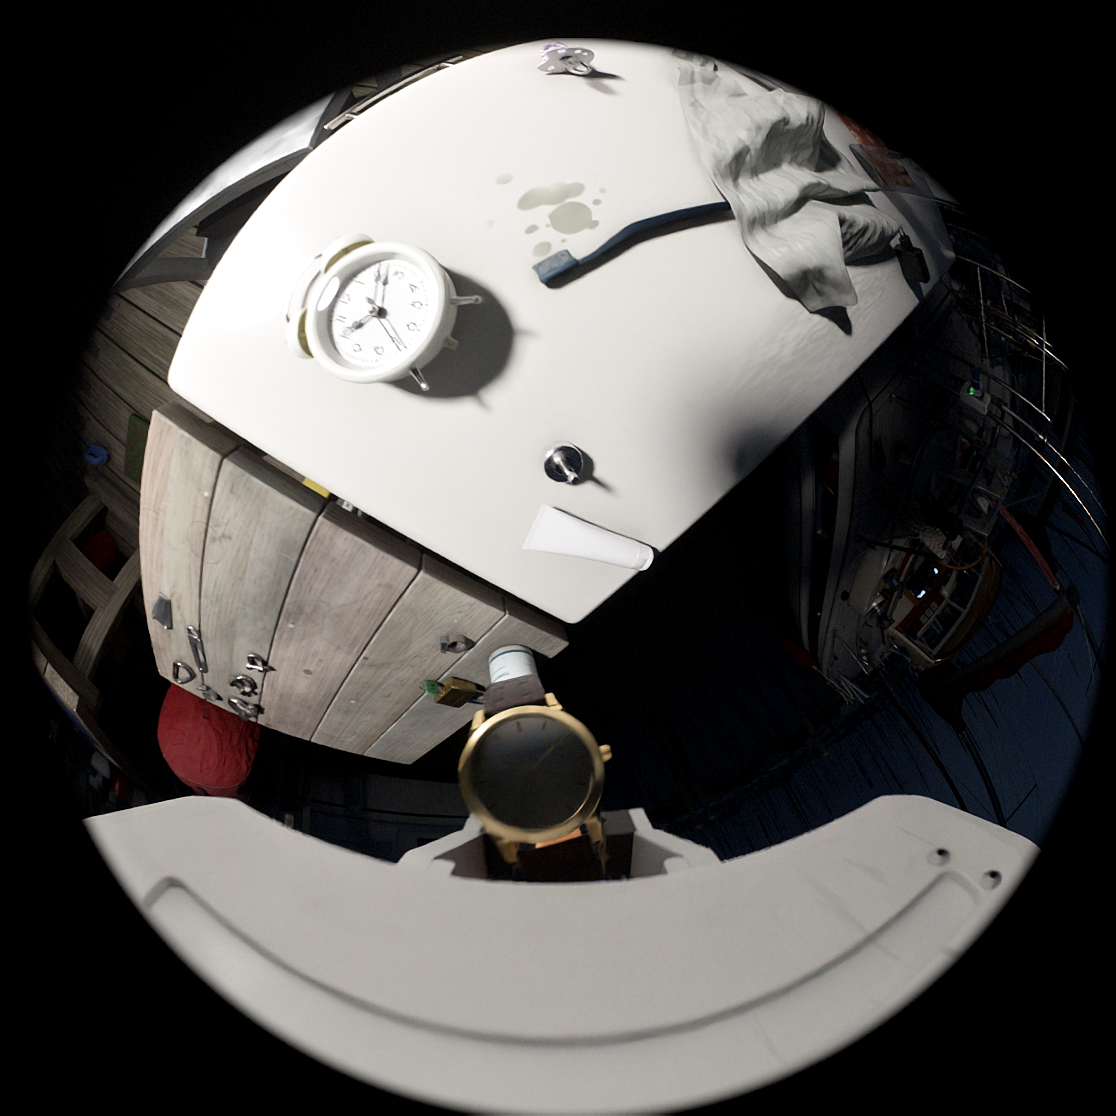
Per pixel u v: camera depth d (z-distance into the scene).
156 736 0.584
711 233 0.148
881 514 1.610
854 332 0.218
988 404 0.438
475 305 0.166
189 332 0.075
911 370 0.832
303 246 0.087
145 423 0.289
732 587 3.423
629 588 2.927
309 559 0.246
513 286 0.163
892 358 0.889
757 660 5.243
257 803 0.520
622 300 0.185
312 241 0.088
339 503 0.616
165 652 0.223
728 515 2.676
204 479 0.156
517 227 0.132
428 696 0.428
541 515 0.277
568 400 0.231
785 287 0.184
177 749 0.270
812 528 2.013
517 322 0.182
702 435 0.280
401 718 0.451
